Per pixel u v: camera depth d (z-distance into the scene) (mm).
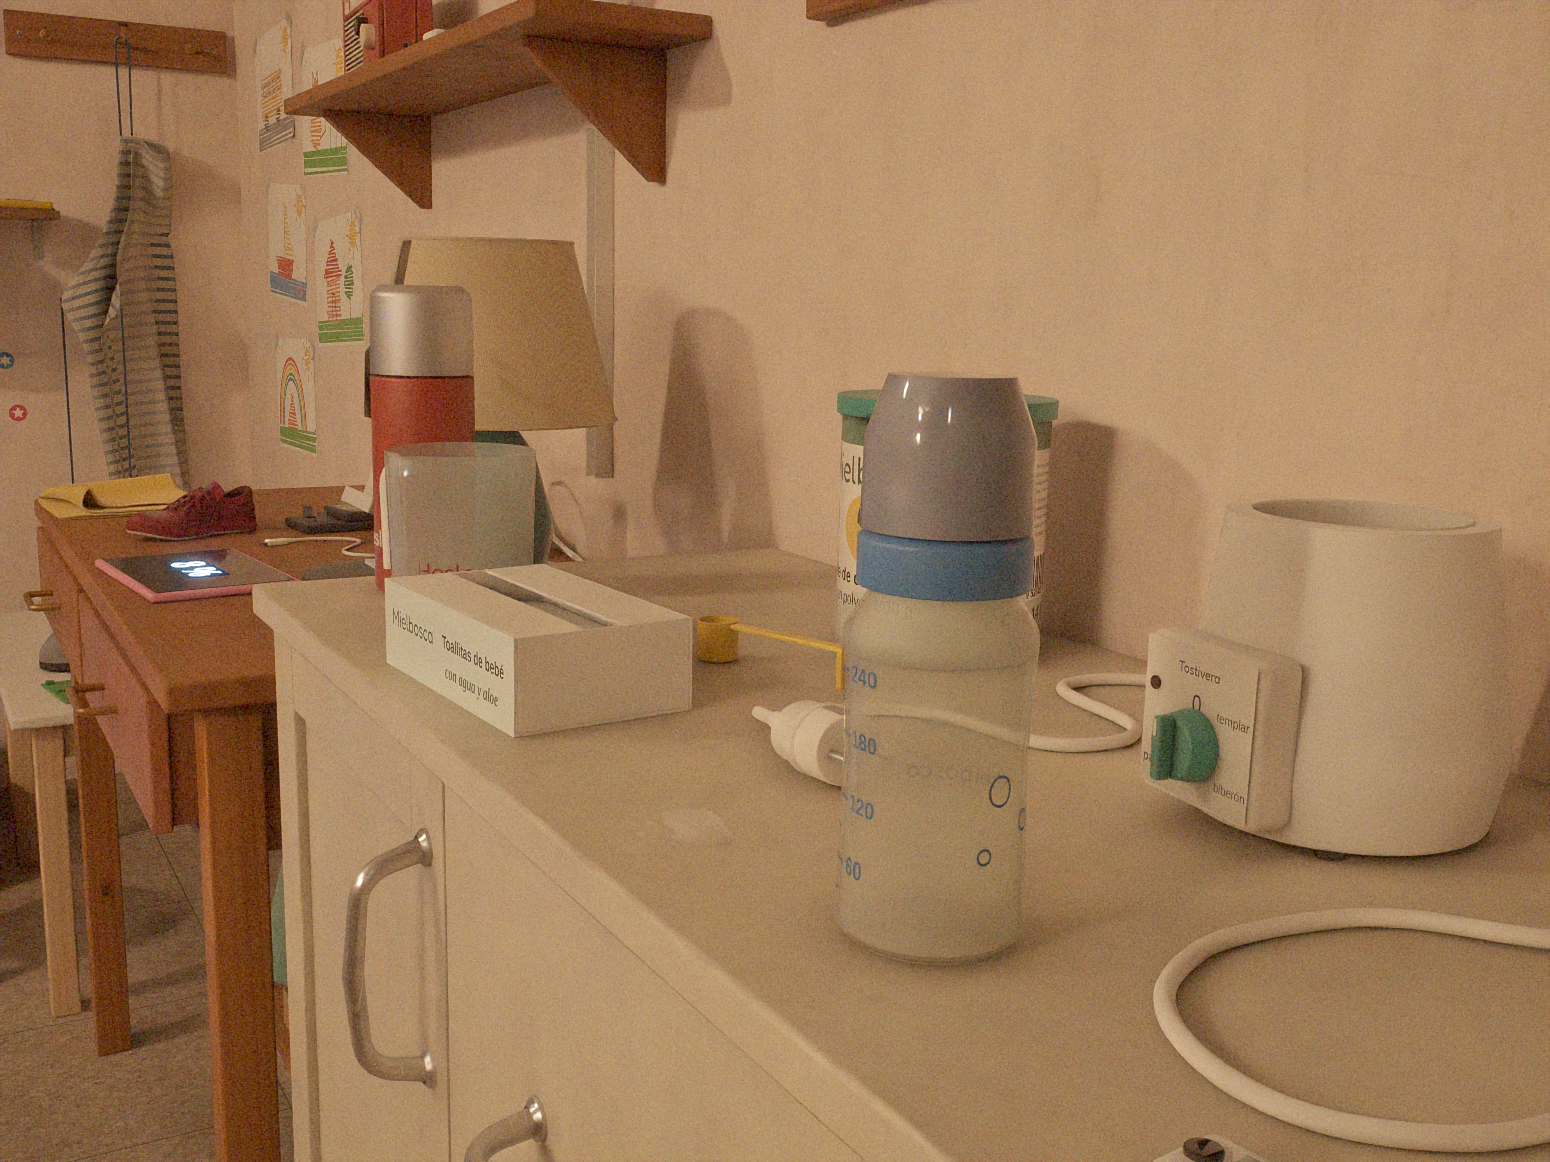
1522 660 718
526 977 684
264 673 1163
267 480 3101
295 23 2631
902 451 872
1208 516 883
